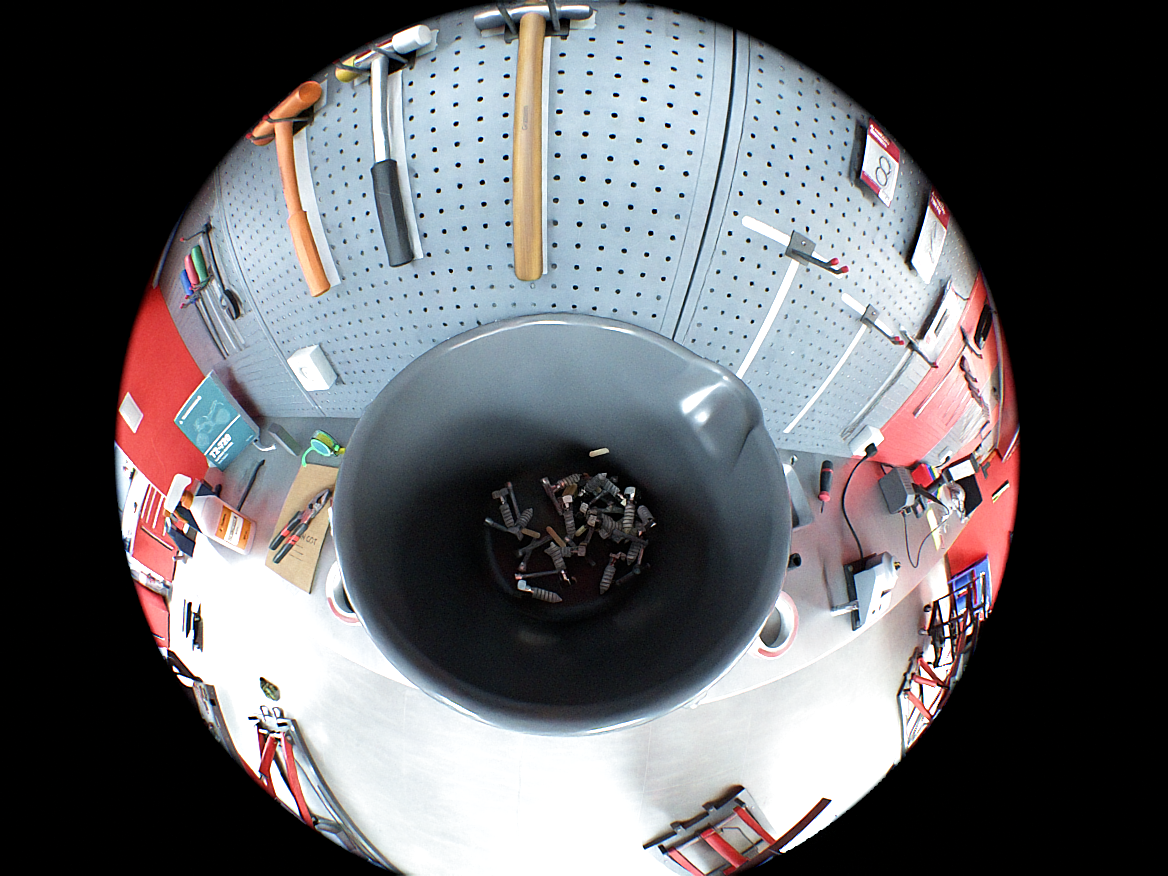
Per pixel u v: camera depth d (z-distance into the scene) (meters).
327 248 0.185
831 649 0.225
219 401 0.278
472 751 0.641
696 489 0.255
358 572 0.108
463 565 0.266
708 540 0.209
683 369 0.242
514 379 0.298
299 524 0.309
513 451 0.373
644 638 0.158
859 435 0.396
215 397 0.261
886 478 0.402
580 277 0.259
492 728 0.737
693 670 0.091
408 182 0.149
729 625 0.108
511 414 0.330
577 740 0.724
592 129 0.119
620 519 0.369
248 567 0.243
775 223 0.158
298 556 0.290
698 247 0.210
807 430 0.423
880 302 0.162
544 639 0.199
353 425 0.472
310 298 0.238
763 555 0.131
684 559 0.232
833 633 0.243
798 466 0.459
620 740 0.719
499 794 0.490
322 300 0.247
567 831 0.338
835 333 0.240
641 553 0.318
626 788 0.532
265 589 0.235
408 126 0.090
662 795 0.474
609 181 0.178
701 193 0.159
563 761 0.649
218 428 0.298
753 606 0.107
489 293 0.277
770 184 0.123
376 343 0.328
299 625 0.225
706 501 0.235
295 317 0.256
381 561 0.135
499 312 0.299
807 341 0.268
